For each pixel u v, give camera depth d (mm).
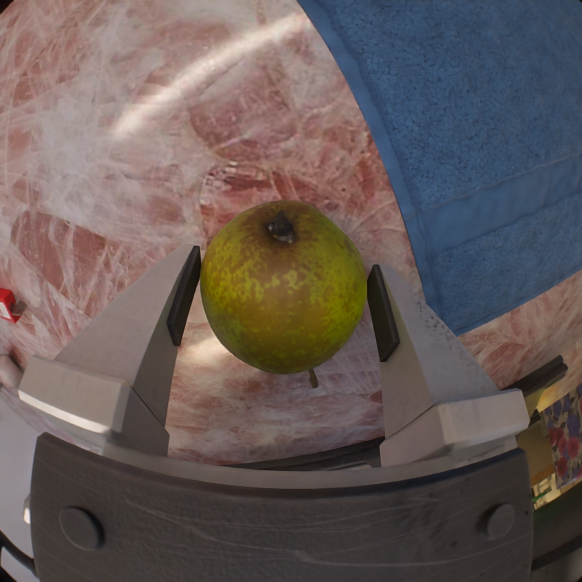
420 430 56
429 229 116
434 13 57
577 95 58
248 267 72
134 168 101
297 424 221
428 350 67
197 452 273
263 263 71
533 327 161
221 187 109
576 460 519
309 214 76
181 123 92
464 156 95
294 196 112
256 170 105
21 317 156
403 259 129
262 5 63
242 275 72
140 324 60
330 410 207
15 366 195
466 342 165
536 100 71
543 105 71
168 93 84
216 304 80
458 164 97
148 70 76
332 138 98
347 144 99
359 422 221
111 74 73
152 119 90
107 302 145
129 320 61
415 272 133
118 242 122
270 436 236
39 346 177
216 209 115
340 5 61
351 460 236
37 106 71
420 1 55
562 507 75
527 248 119
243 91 86
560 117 72
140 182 105
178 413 217
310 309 73
